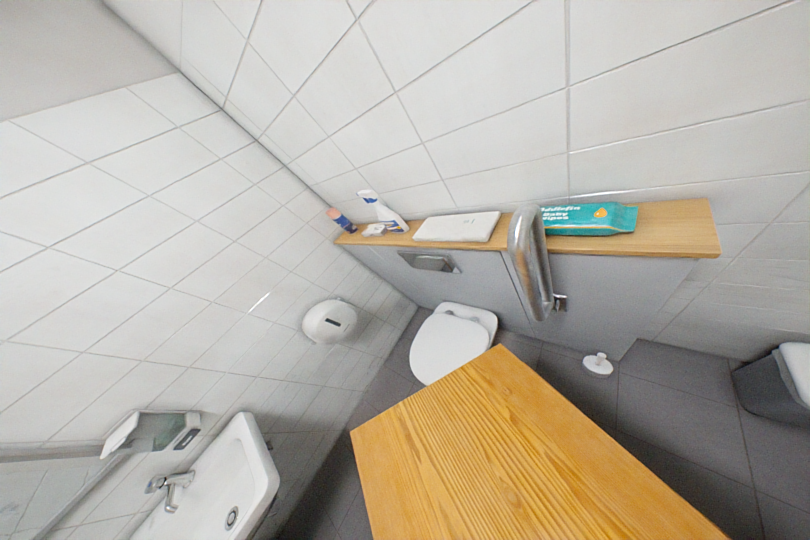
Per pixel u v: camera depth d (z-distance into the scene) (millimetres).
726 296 612
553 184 527
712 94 307
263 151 910
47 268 579
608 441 348
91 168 611
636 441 841
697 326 785
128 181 661
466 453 416
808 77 265
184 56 648
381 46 419
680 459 770
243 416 910
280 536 1142
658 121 354
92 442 665
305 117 666
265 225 945
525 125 438
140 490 752
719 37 266
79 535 666
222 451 830
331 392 1297
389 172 731
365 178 815
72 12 569
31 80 539
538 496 341
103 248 641
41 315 580
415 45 396
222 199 829
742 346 781
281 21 453
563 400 408
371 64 455
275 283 1001
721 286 589
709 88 303
